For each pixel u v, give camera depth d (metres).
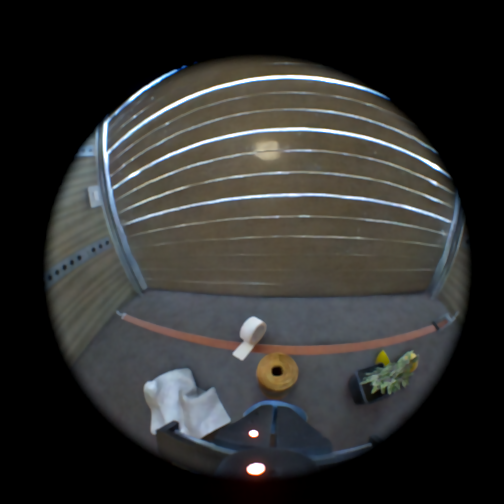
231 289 0.686
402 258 0.462
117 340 0.420
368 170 0.327
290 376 0.247
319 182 0.388
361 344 0.381
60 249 0.246
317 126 0.287
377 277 0.533
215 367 0.377
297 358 0.389
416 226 0.370
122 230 0.604
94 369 0.256
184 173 0.423
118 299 0.602
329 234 0.477
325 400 0.256
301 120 0.285
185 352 0.421
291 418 0.082
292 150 0.351
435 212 0.299
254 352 0.423
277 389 0.223
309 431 0.059
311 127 0.292
